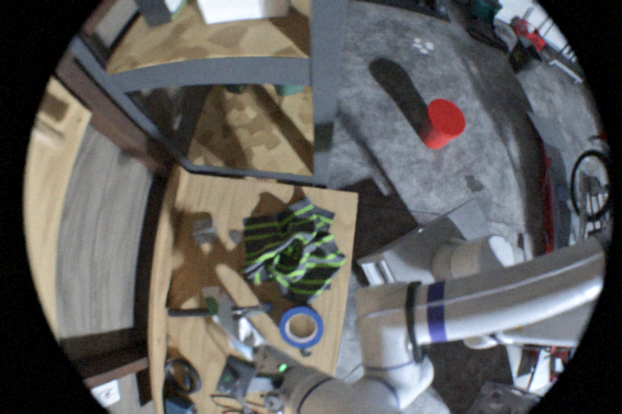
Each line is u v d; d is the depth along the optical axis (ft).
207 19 1.083
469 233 3.079
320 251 2.442
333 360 2.213
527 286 0.875
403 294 1.266
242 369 1.050
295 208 2.537
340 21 0.797
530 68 5.942
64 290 1.162
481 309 0.980
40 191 0.762
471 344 2.083
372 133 5.870
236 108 2.679
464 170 5.692
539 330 1.266
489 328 0.967
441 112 4.991
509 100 6.311
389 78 6.279
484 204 5.498
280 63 1.076
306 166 2.520
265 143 2.576
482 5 6.285
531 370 4.348
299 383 1.147
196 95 3.101
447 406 4.316
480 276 1.094
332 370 2.187
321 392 1.058
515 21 7.174
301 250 2.347
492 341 1.908
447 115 4.979
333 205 2.568
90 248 1.542
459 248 2.545
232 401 2.067
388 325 1.222
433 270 2.914
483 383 4.412
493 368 4.502
